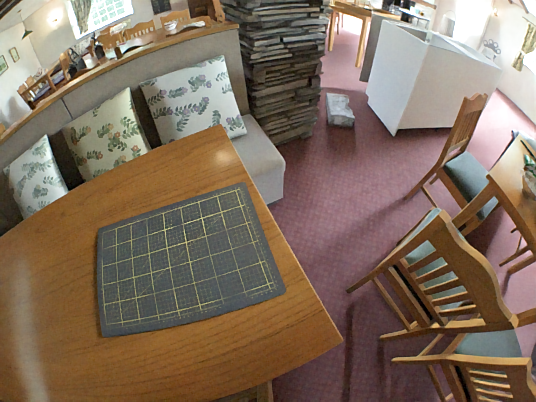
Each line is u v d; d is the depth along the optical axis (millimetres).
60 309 365
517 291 910
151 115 1013
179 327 384
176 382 315
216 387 316
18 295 351
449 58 1154
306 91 1389
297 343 370
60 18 2345
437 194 1438
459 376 499
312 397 787
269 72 1190
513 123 2208
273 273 452
